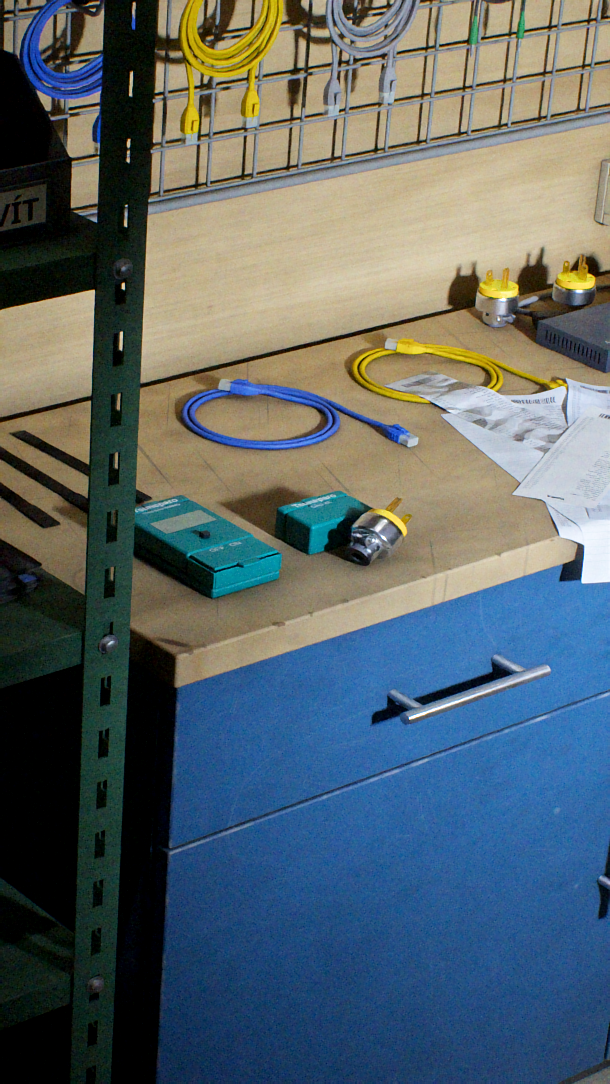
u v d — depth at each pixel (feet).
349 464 7.783
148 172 5.908
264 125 8.128
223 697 6.946
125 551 6.378
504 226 8.966
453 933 8.029
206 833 7.142
